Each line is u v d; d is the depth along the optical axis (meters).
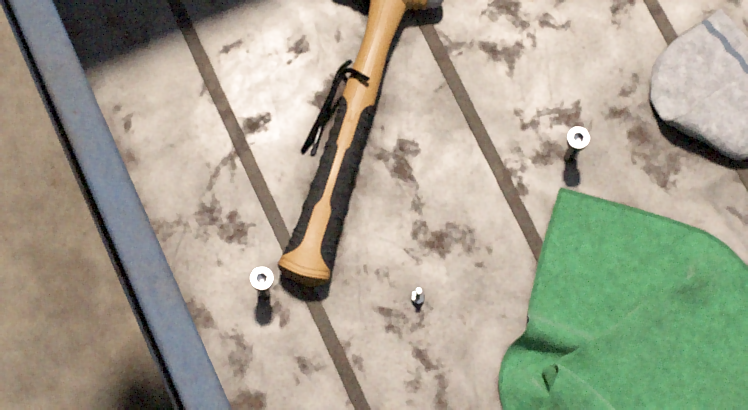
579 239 1.514
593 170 1.536
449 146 1.541
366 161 1.535
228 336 1.485
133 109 1.546
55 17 1.183
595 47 1.572
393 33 1.546
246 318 1.490
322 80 1.557
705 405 1.472
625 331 1.473
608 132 1.547
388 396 1.472
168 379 1.139
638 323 1.477
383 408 1.469
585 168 1.537
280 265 1.475
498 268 1.508
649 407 1.470
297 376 1.476
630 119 1.552
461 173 1.533
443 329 1.491
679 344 1.487
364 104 1.518
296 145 1.538
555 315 1.492
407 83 1.558
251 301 1.495
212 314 1.491
